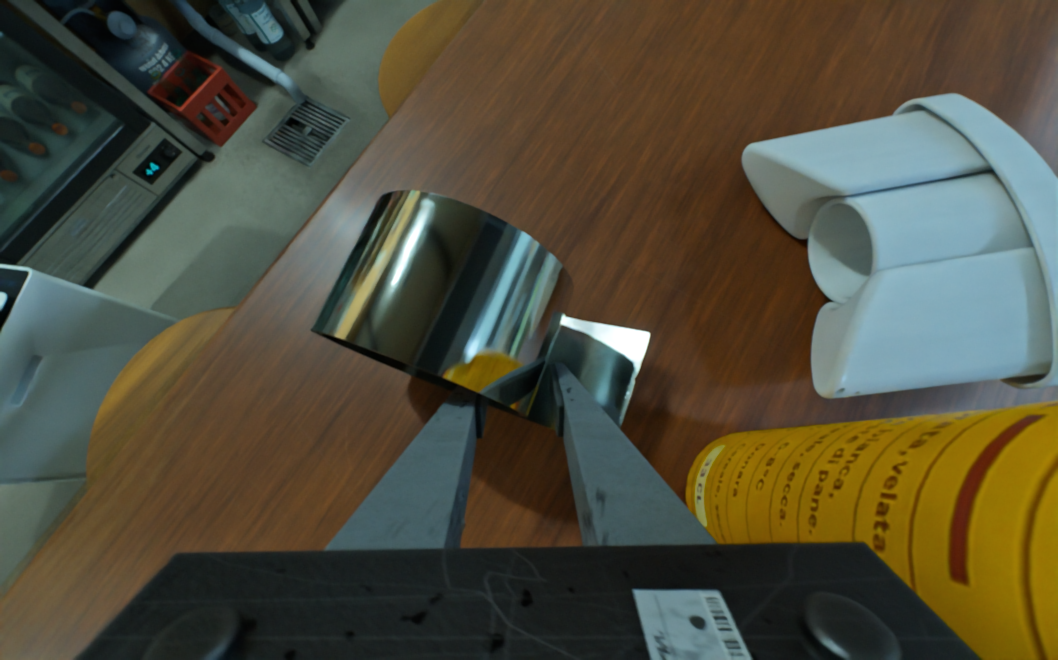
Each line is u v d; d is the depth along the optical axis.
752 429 0.179
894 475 0.069
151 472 0.197
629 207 0.215
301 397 0.201
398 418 0.194
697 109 0.228
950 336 0.146
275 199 1.409
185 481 0.195
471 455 0.113
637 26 0.249
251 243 1.367
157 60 1.394
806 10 0.241
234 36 1.657
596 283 0.204
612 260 0.207
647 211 0.213
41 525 1.161
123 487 0.197
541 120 0.235
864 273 0.189
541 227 0.216
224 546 0.185
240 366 0.209
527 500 0.179
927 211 0.152
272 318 0.215
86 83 1.113
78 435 0.979
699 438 0.180
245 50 1.418
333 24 1.625
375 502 0.082
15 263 1.168
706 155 0.219
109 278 1.379
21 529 1.163
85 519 0.194
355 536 0.074
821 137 0.179
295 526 0.184
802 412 0.179
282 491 0.189
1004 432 0.058
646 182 0.218
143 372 0.540
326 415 0.198
